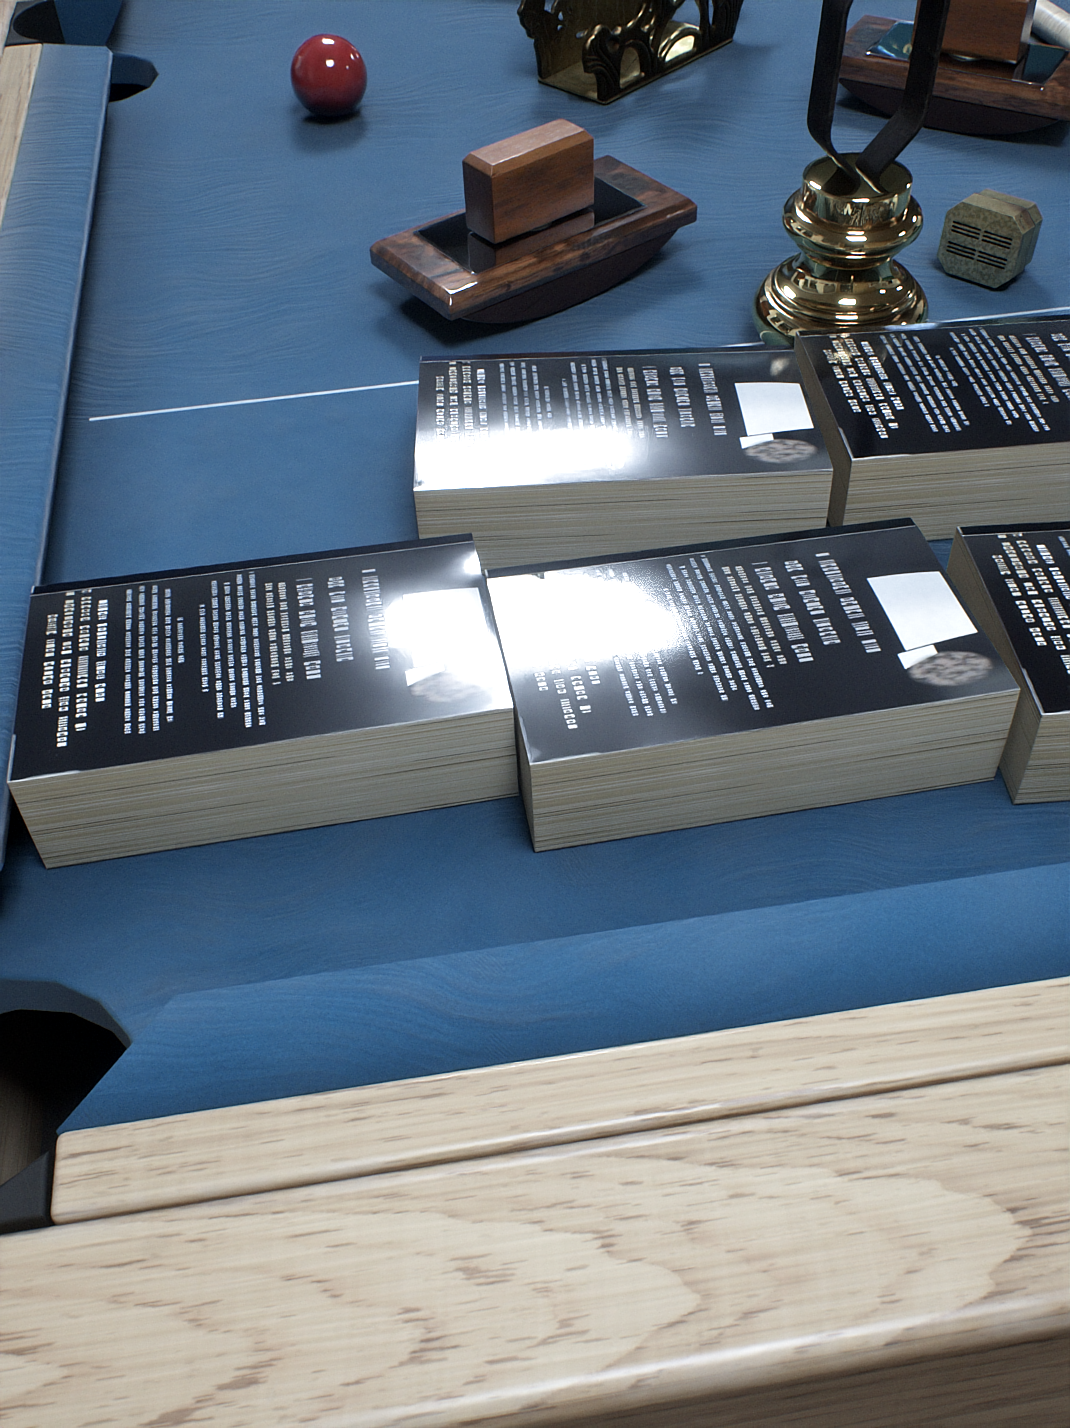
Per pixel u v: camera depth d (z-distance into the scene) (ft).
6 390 2.144
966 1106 1.268
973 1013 1.334
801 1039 1.321
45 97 2.890
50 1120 2.066
